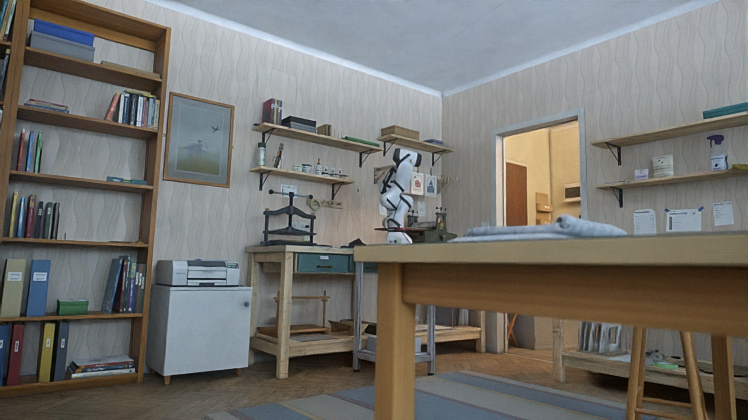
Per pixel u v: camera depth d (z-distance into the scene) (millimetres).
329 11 3657
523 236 684
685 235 424
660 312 469
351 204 4441
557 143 6417
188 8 3652
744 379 2579
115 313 2987
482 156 4777
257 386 2990
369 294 4478
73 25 3168
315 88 4309
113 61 3326
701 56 3354
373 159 4642
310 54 4307
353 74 4582
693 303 448
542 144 6402
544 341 4758
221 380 3122
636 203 3595
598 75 3924
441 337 4159
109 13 3088
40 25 2862
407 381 752
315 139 4127
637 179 3536
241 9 3660
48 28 2884
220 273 3194
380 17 3725
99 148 3229
